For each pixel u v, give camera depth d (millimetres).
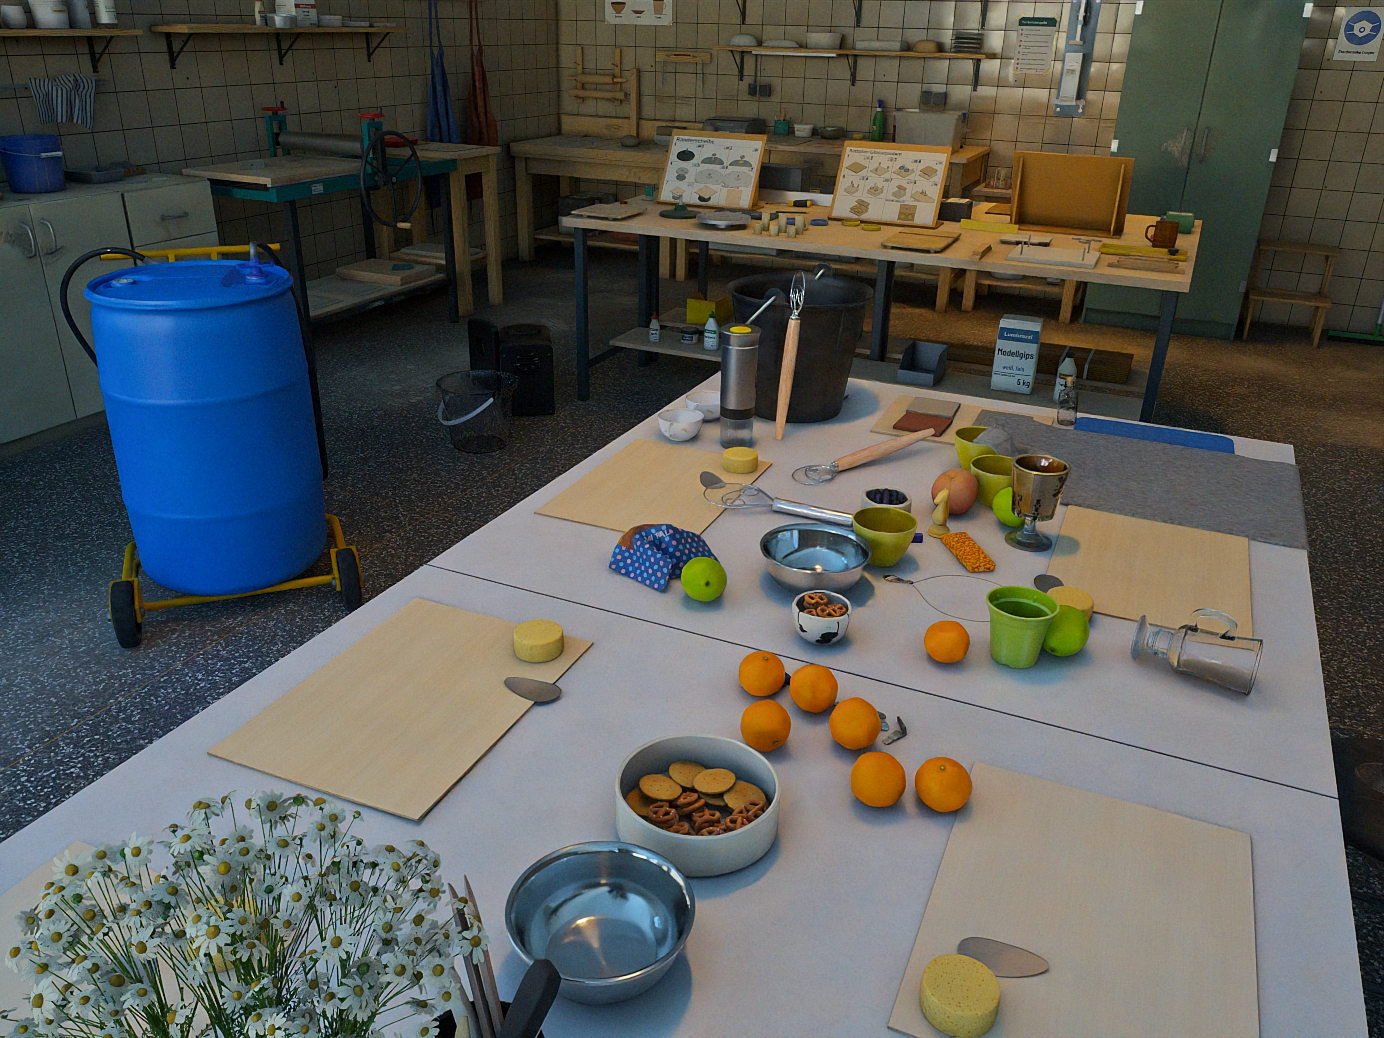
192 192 4531
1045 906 1050
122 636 2811
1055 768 1252
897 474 2056
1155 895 1066
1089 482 2013
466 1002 822
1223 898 1064
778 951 998
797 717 1333
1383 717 2718
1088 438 2234
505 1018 804
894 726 1320
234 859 565
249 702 1339
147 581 3233
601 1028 918
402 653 1440
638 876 1033
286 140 5276
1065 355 4684
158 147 4859
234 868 576
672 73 7290
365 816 1154
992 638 1452
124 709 2643
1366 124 5783
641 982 915
